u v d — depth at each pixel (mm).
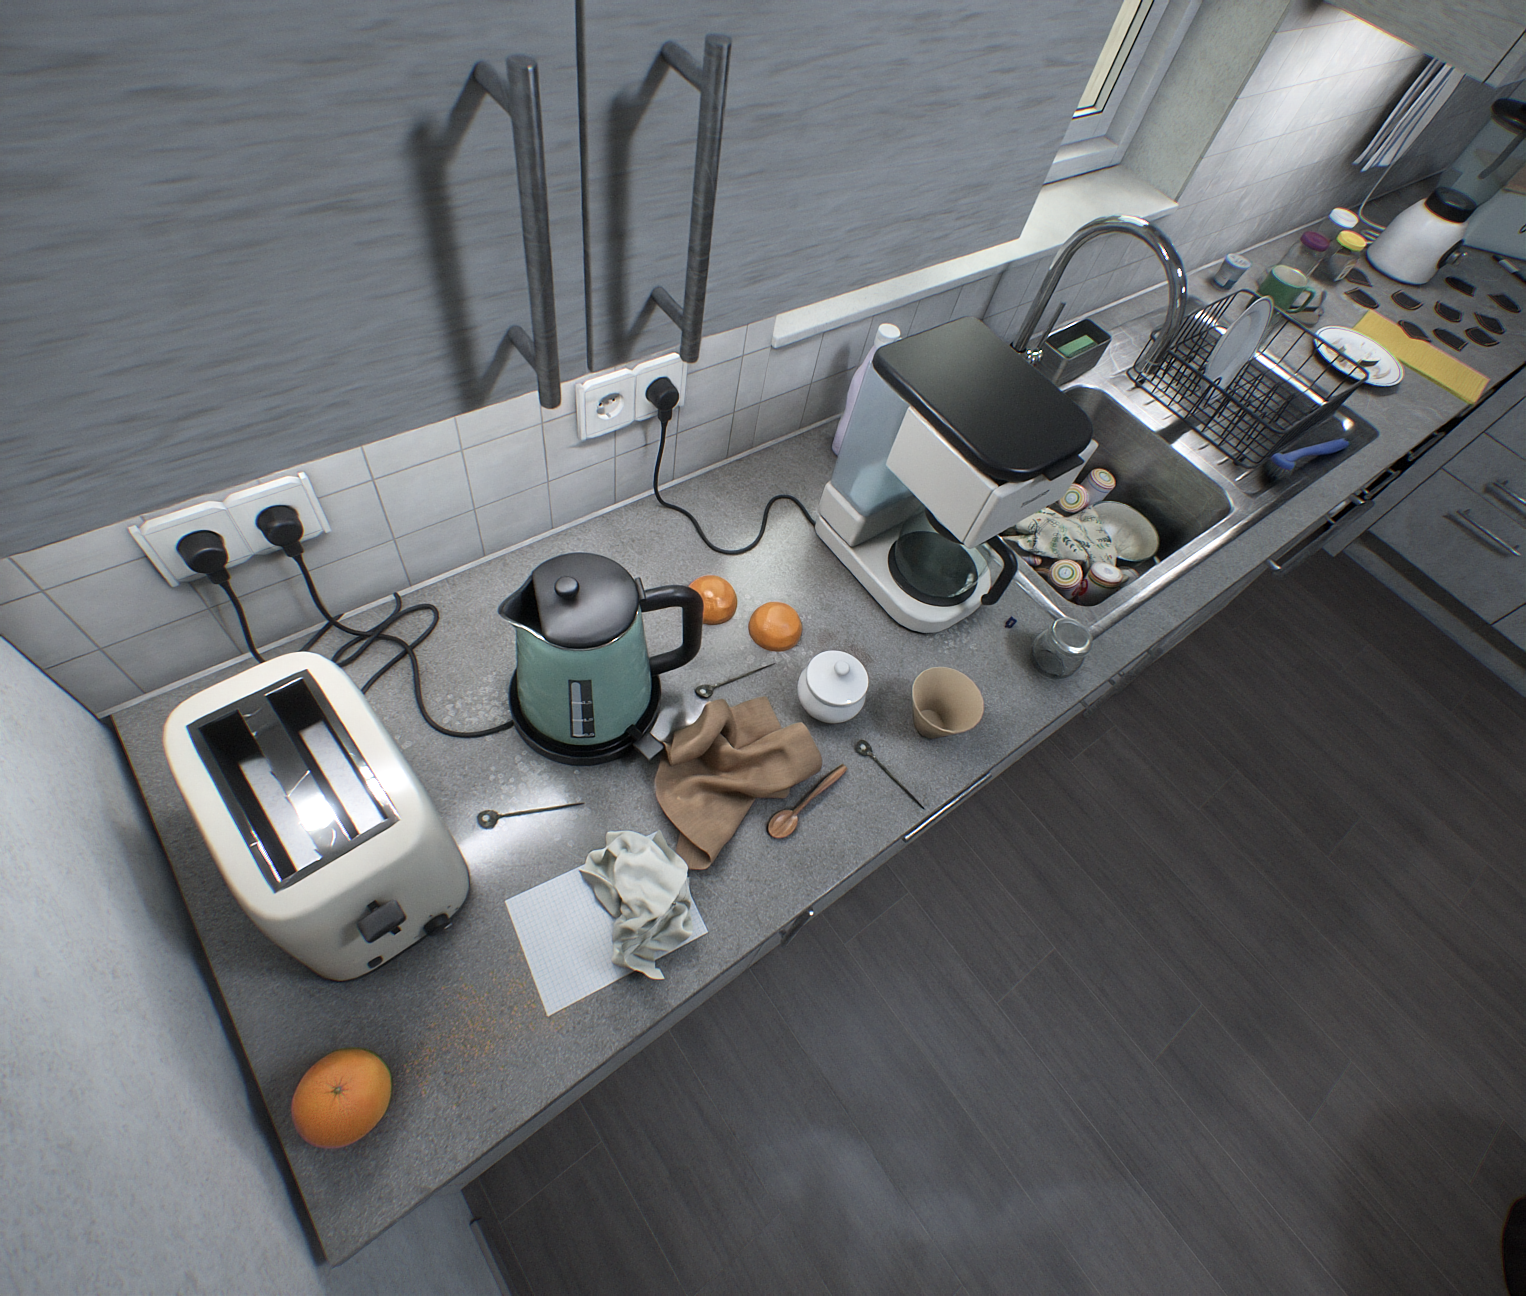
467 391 450
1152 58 1435
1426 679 2524
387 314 388
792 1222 1464
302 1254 660
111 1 255
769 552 1164
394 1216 682
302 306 361
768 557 1158
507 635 1012
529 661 822
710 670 1036
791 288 554
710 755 945
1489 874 2157
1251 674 2406
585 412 969
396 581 997
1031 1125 1623
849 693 969
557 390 433
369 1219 678
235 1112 681
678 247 467
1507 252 2208
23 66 253
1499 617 2463
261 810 750
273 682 727
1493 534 2351
